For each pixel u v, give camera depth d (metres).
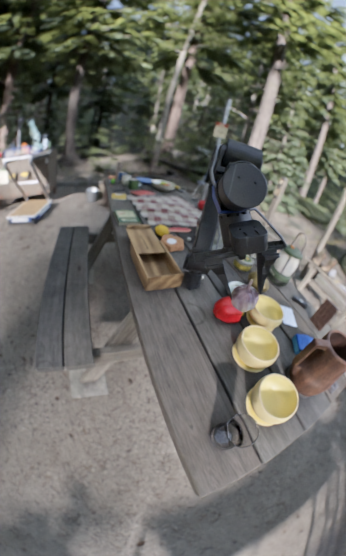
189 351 0.459
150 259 0.718
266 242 0.226
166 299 0.582
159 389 0.370
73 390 0.915
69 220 2.452
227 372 0.429
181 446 0.282
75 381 0.960
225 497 0.567
